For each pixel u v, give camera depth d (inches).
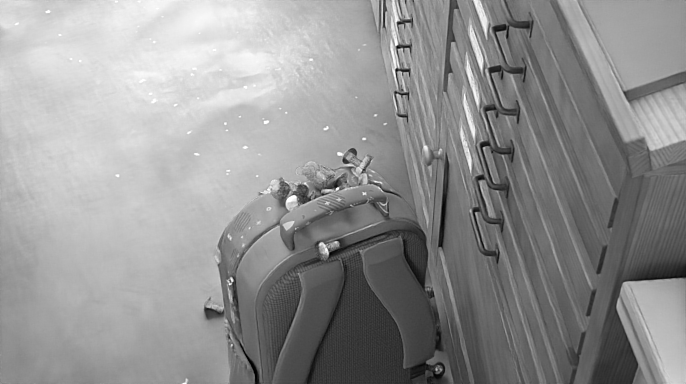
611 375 35.18
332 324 59.31
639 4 31.96
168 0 108.17
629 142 27.35
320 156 88.44
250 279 56.93
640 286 29.89
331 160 88.01
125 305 75.80
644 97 29.12
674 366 27.69
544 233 40.37
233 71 98.25
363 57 99.69
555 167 38.09
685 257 31.18
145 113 93.43
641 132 27.38
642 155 27.70
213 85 96.57
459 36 55.53
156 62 99.56
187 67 98.86
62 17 105.89
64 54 100.80
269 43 101.79
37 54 100.85
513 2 44.41
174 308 75.49
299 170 58.73
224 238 59.83
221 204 83.99
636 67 30.01
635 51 30.51
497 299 49.60
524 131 42.44
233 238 58.84
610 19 31.97
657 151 27.65
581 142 34.64
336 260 56.00
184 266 78.72
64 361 71.96
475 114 53.03
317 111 93.28
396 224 58.09
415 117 75.20
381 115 92.68
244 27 104.05
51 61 99.91
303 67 98.58
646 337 28.55
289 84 96.51
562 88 36.46
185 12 106.35
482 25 49.12
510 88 44.42
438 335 72.11
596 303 33.76
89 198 84.80
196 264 78.86
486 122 46.26
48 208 83.95
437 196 66.27
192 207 83.77
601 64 29.83
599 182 33.01
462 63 56.52
